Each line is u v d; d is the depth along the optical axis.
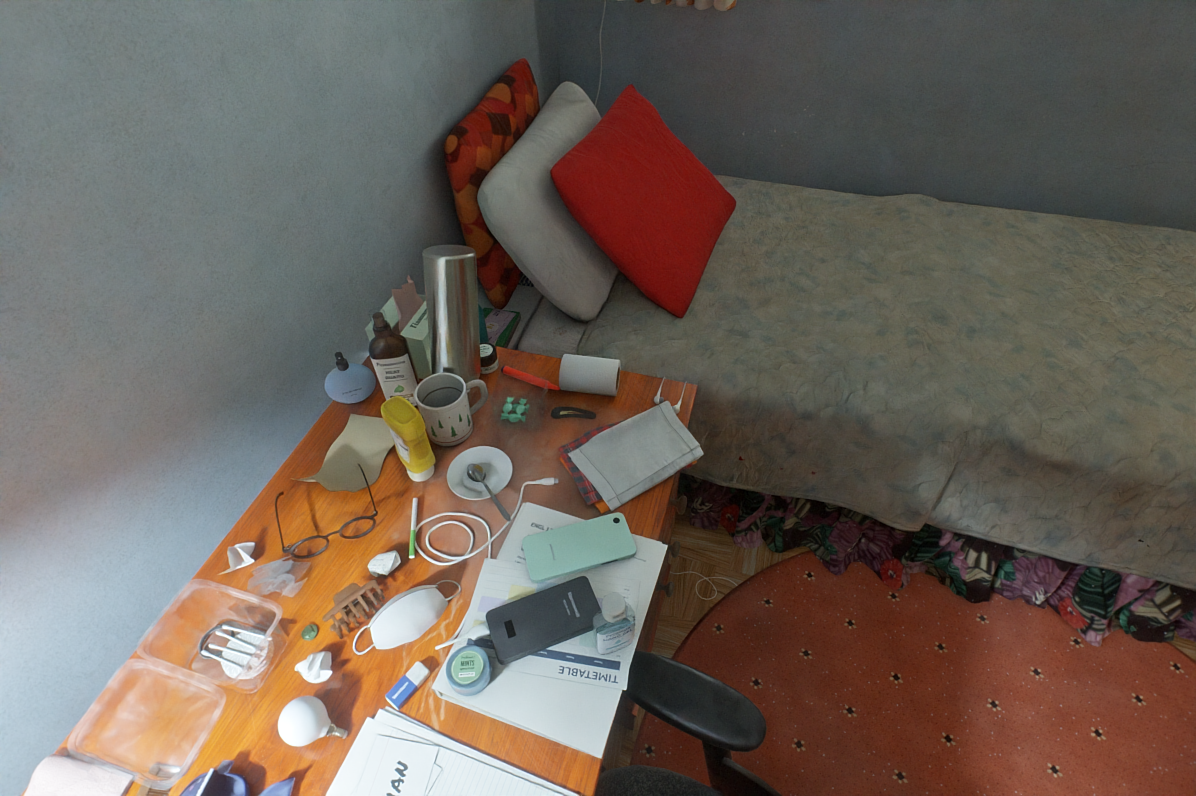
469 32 1.522
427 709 0.761
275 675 0.793
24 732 0.796
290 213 1.067
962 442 1.355
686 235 1.658
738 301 1.669
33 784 0.705
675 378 1.511
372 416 1.095
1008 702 1.438
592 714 0.723
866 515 1.579
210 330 0.953
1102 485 1.339
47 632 0.800
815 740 1.394
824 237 1.870
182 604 0.862
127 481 0.868
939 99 1.882
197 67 0.849
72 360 0.764
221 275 0.953
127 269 0.809
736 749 0.885
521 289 1.866
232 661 0.783
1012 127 1.877
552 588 0.813
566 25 2.045
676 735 1.407
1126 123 1.787
